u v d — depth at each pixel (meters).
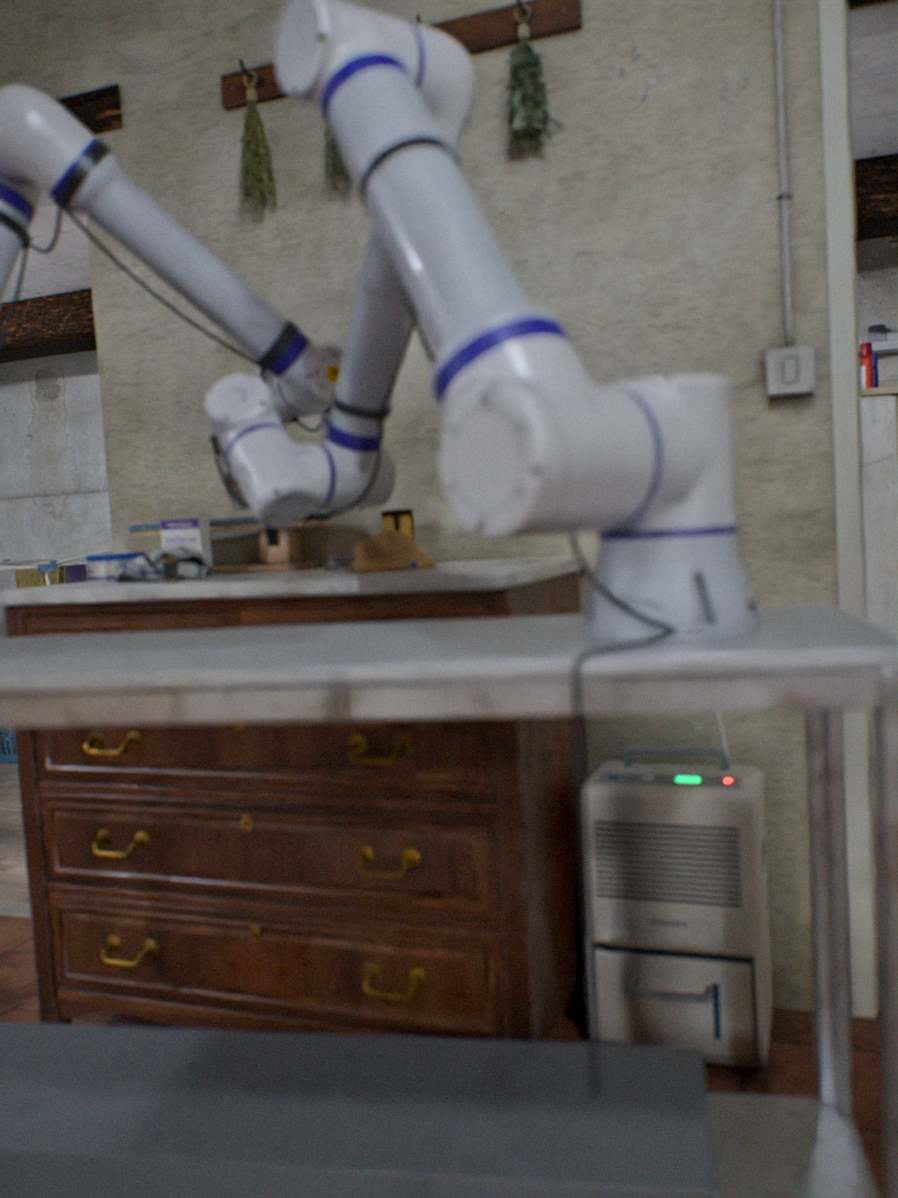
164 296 2.351
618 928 1.820
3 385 5.235
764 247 1.890
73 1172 1.228
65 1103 1.337
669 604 1.107
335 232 2.187
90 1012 1.976
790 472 1.908
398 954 1.723
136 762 1.880
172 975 1.892
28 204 1.609
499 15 2.008
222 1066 1.409
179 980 1.887
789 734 1.948
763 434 1.920
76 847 1.946
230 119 2.254
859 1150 1.322
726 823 1.737
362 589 1.663
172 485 2.387
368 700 1.028
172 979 1.892
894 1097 0.963
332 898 1.764
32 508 5.198
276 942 1.806
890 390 2.873
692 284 1.941
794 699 0.953
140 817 1.890
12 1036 1.530
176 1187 1.204
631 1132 1.204
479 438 1.019
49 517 5.164
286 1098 1.319
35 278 3.743
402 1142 1.210
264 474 1.474
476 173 2.069
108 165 1.524
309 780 1.754
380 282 1.439
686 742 2.018
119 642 1.431
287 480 1.467
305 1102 1.307
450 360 1.053
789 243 1.860
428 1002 1.710
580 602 2.069
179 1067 1.412
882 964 0.983
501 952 1.661
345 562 2.086
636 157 1.958
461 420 1.038
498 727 1.624
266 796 1.793
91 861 1.936
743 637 1.086
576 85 1.985
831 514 1.889
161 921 1.894
